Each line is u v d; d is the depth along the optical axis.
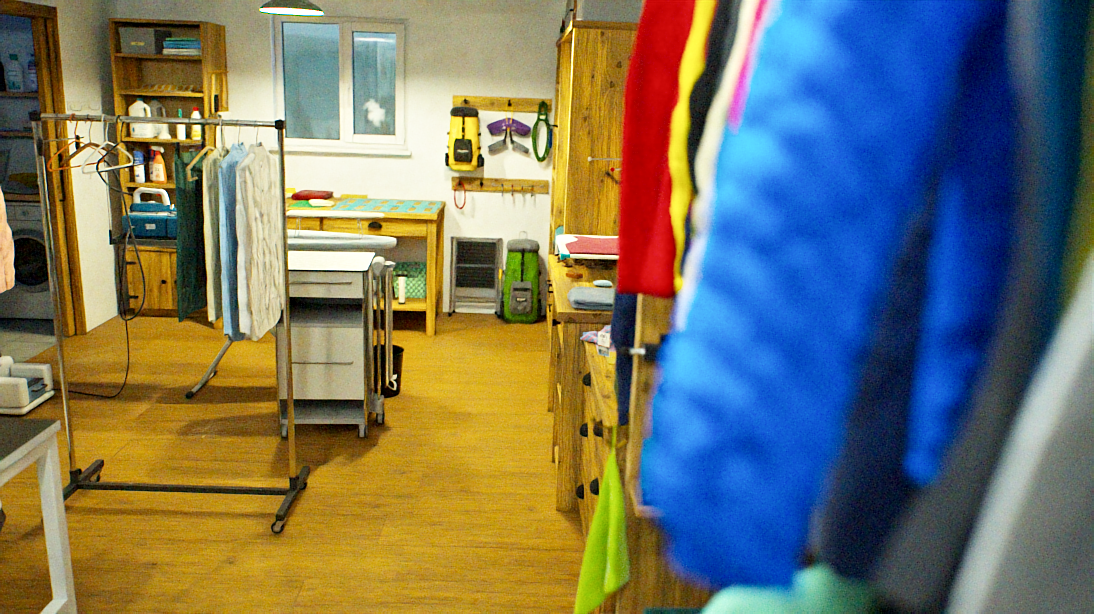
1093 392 0.358
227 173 2.933
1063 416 0.363
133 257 5.963
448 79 6.147
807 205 0.457
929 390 0.545
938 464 0.546
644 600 1.936
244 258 2.959
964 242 0.511
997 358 0.458
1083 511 0.369
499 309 6.446
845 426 0.676
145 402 4.518
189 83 6.101
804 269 0.460
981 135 0.494
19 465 2.184
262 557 3.100
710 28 1.185
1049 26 0.381
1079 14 0.377
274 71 6.165
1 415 4.265
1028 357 0.450
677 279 1.434
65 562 2.426
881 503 0.674
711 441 0.471
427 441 4.176
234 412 4.435
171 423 4.260
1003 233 0.498
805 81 0.456
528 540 3.297
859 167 0.455
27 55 6.040
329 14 6.016
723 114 1.042
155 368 5.048
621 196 1.558
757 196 0.472
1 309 5.878
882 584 0.491
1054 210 0.404
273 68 6.138
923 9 0.431
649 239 1.609
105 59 5.824
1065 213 0.403
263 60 6.086
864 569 0.689
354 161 6.282
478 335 5.995
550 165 6.320
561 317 3.313
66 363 5.068
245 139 6.224
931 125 0.459
